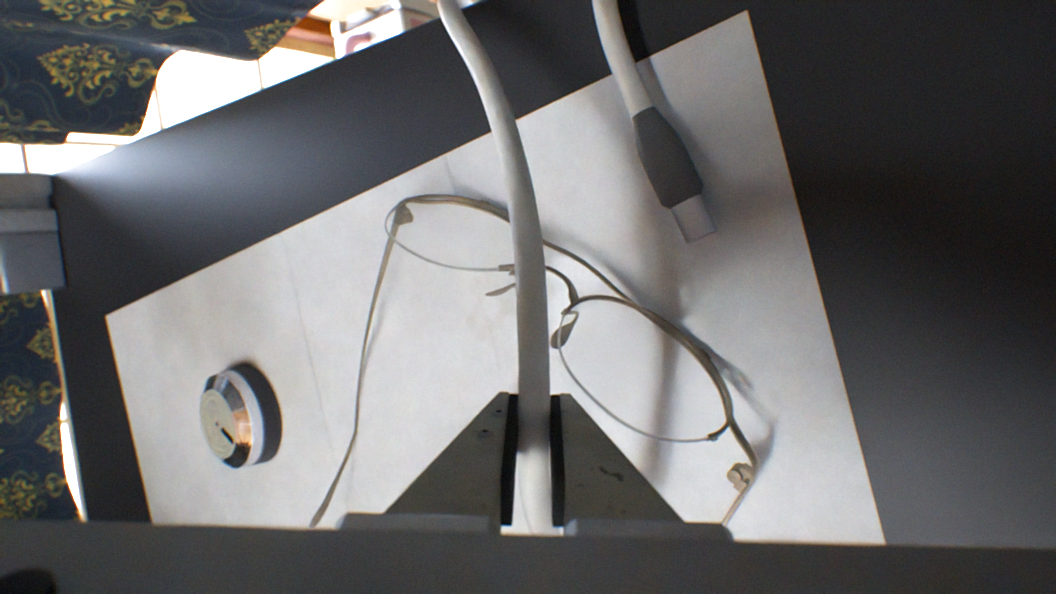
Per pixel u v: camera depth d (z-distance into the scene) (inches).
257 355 12.09
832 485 6.17
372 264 9.79
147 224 14.17
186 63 45.63
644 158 6.48
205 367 13.37
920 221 5.48
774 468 6.48
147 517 16.18
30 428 18.53
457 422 9.12
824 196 5.91
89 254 16.32
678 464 7.12
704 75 6.42
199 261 12.99
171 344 14.17
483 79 6.50
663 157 6.38
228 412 11.55
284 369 11.60
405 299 9.45
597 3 6.56
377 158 9.45
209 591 2.33
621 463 4.17
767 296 6.31
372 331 9.99
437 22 8.44
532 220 5.28
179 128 12.81
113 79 12.55
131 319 15.26
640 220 7.03
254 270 11.79
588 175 7.35
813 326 6.09
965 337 5.39
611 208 7.22
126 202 14.67
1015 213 5.09
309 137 10.35
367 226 9.76
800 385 6.23
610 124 7.10
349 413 10.60
